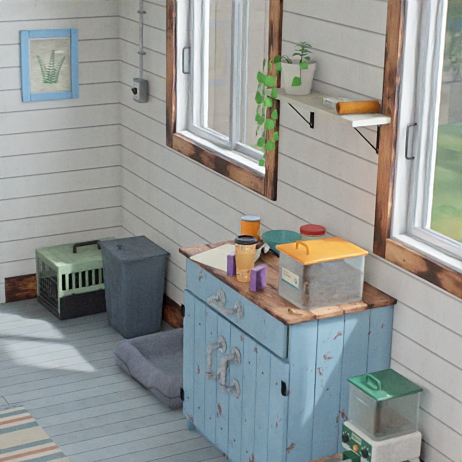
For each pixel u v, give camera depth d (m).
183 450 4.654
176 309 5.781
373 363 4.140
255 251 4.517
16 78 5.818
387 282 4.132
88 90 6.016
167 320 5.900
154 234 5.938
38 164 6.005
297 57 4.472
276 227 4.796
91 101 6.042
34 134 5.947
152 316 5.711
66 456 4.590
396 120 3.942
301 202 4.590
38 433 4.758
